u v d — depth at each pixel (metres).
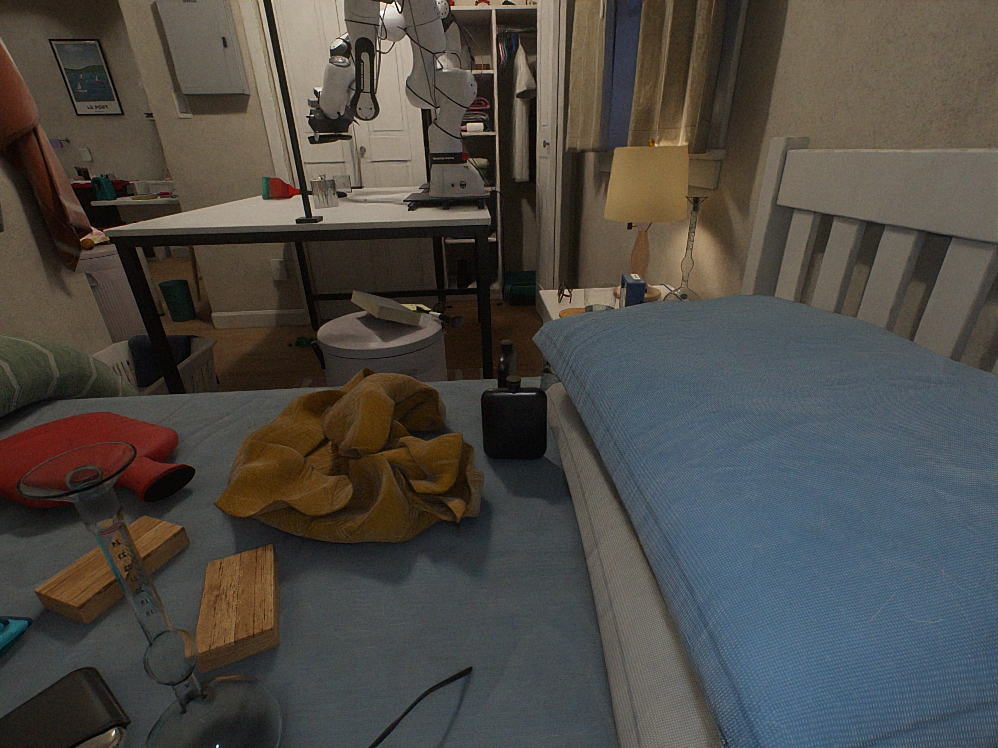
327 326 1.225
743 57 1.045
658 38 1.232
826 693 0.217
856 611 0.239
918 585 0.244
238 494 0.565
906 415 0.343
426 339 1.146
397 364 1.119
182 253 5.107
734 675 0.238
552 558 0.548
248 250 2.805
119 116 4.847
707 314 0.565
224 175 2.631
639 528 0.349
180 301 3.071
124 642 0.469
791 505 0.289
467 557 0.553
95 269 2.303
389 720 0.398
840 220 0.726
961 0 0.588
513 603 0.496
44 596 0.493
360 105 1.671
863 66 0.734
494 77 2.827
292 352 2.592
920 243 0.609
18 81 1.521
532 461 0.718
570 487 0.572
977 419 0.331
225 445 0.780
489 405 0.680
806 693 0.219
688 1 1.079
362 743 0.383
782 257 0.910
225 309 2.944
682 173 1.154
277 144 2.568
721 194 1.161
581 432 0.604
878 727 0.214
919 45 0.643
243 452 0.688
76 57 4.617
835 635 0.232
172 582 0.532
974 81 0.577
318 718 0.401
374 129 2.621
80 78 4.690
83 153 4.937
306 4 2.376
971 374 0.391
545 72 2.407
